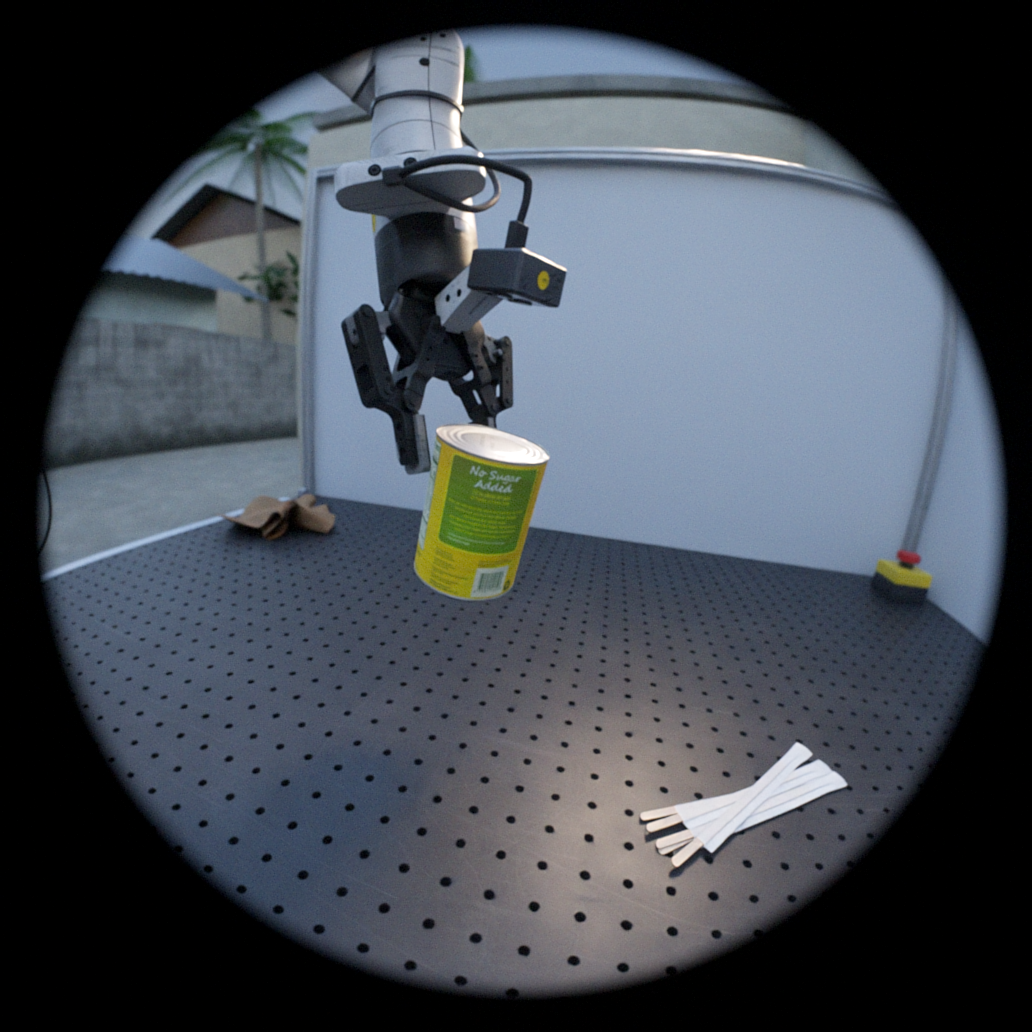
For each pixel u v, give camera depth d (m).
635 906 0.201
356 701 0.343
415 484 0.923
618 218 0.717
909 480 0.705
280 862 0.203
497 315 0.803
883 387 0.682
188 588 0.488
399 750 0.298
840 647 0.489
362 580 0.568
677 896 0.206
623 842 0.241
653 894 0.208
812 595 0.647
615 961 0.170
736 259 0.691
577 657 0.438
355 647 0.418
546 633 0.479
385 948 0.168
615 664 0.431
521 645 0.451
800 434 0.734
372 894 0.196
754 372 0.728
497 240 0.770
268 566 0.579
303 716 0.318
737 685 0.407
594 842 0.240
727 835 0.240
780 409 0.733
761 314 0.703
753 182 0.652
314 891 0.191
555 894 0.207
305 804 0.243
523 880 0.214
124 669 0.328
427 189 0.229
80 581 0.456
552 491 0.860
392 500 0.944
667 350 0.753
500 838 0.239
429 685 0.374
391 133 0.257
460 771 0.286
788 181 0.637
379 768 0.280
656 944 0.178
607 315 0.761
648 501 0.823
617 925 0.190
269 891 0.184
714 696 0.389
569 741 0.323
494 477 0.247
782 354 0.711
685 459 0.790
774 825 0.251
